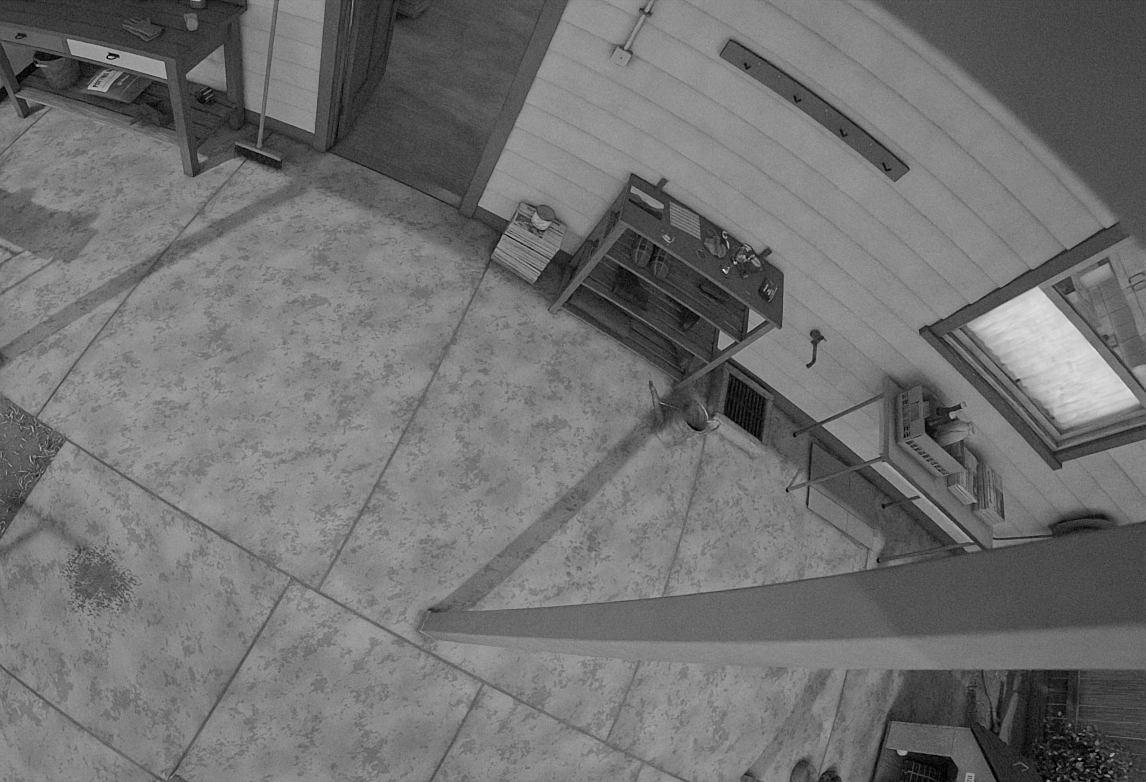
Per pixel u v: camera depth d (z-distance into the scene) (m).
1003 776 1.155
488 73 3.388
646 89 1.685
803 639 0.448
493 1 3.792
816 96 1.239
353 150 3.050
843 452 2.424
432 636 2.116
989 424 1.549
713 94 1.519
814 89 1.239
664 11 1.380
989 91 0.083
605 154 2.066
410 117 3.176
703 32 1.354
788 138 1.446
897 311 1.600
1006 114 0.800
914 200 1.235
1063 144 0.074
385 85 3.285
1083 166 0.073
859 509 2.330
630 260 2.155
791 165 1.523
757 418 2.436
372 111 3.185
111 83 2.832
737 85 1.431
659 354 2.544
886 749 1.837
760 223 1.818
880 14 0.895
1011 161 0.874
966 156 0.988
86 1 2.352
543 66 1.873
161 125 2.815
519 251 2.630
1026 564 0.224
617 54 1.609
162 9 2.295
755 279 1.884
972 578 0.271
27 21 2.305
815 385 2.245
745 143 1.590
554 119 2.073
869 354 1.860
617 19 1.517
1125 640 0.140
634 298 2.302
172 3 2.315
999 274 1.135
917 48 0.883
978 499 1.578
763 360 2.388
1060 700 1.643
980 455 1.684
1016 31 0.066
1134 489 1.059
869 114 1.152
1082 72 0.059
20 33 2.414
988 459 1.658
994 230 1.056
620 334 2.534
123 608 2.223
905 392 1.716
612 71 1.710
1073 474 1.294
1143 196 0.062
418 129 3.138
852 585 0.411
